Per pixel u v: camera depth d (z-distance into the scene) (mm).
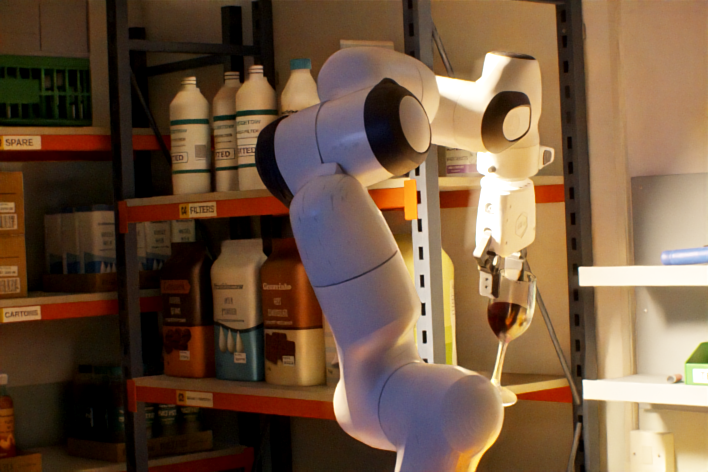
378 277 1814
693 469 2991
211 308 3492
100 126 4182
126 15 3550
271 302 3261
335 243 1799
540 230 3252
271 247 3597
